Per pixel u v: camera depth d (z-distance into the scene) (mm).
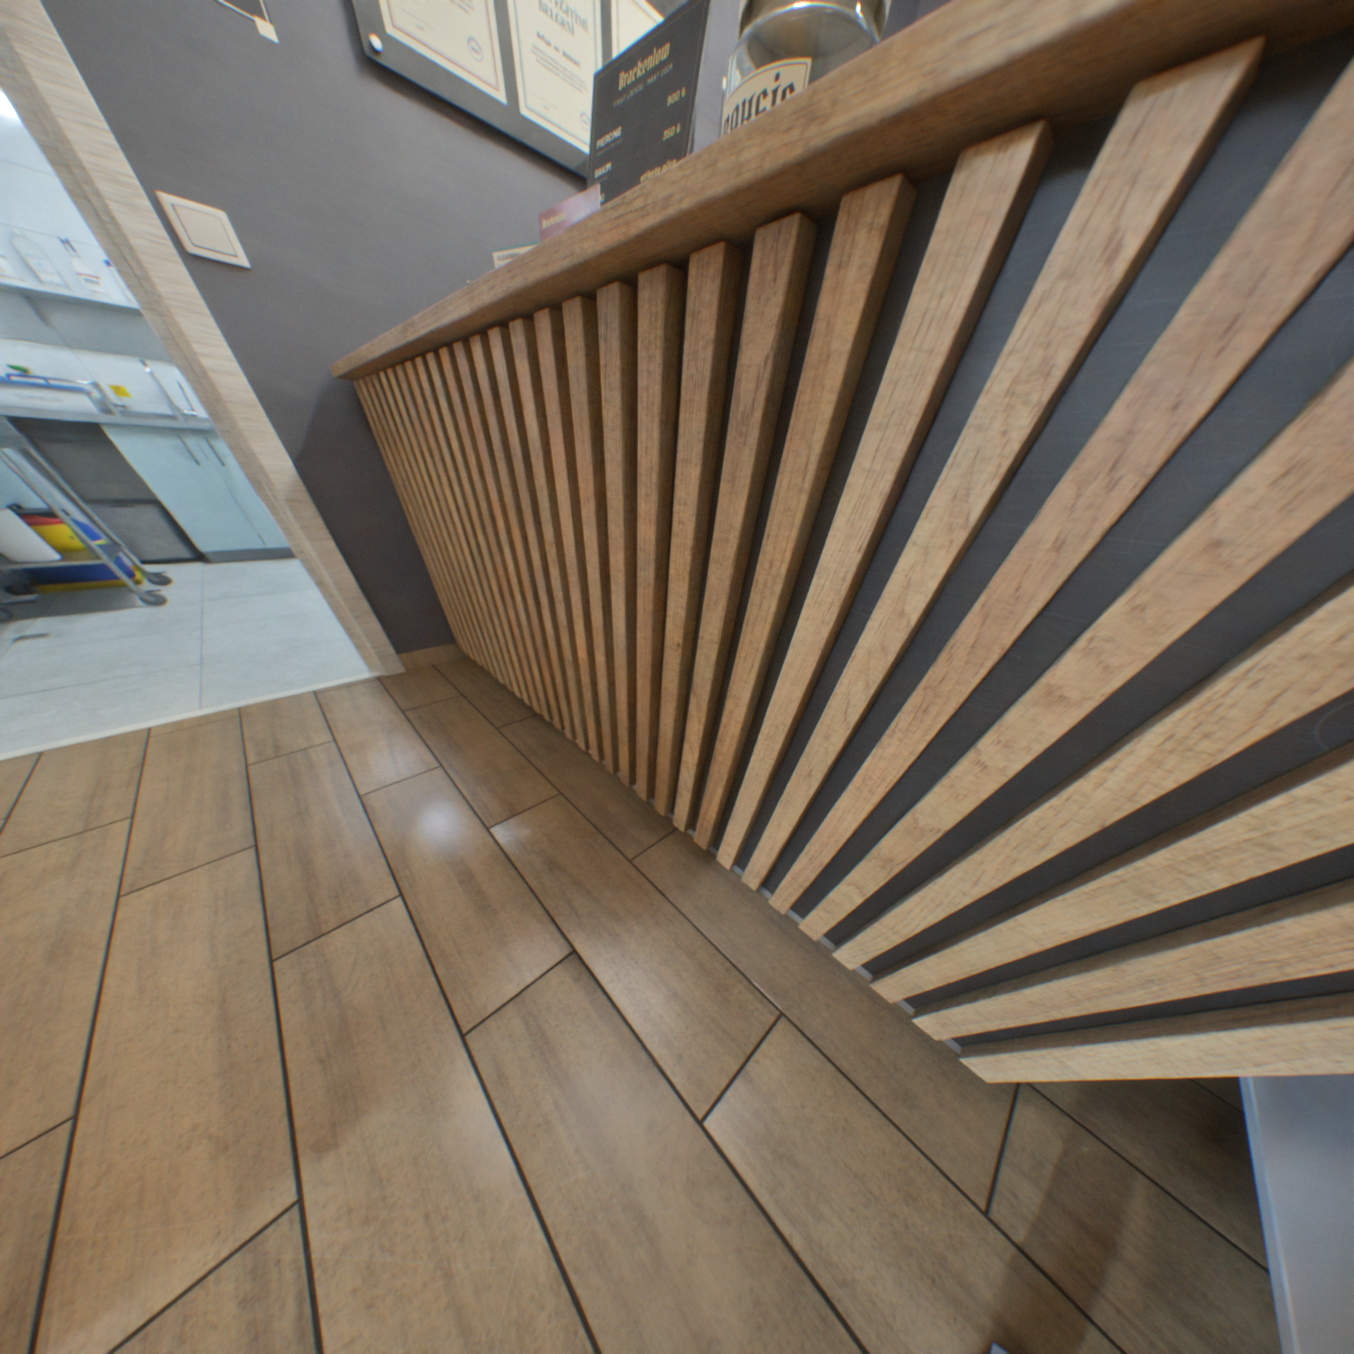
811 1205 404
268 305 766
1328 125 121
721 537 358
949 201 179
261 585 2058
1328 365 147
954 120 162
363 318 851
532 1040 507
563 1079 476
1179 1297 369
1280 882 221
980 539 244
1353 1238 287
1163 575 186
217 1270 355
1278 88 132
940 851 373
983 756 284
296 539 1013
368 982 552
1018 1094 488
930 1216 402
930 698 291
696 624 468
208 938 590
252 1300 343
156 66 587
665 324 304
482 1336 335
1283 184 130
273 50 634
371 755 962
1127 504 184
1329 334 145
